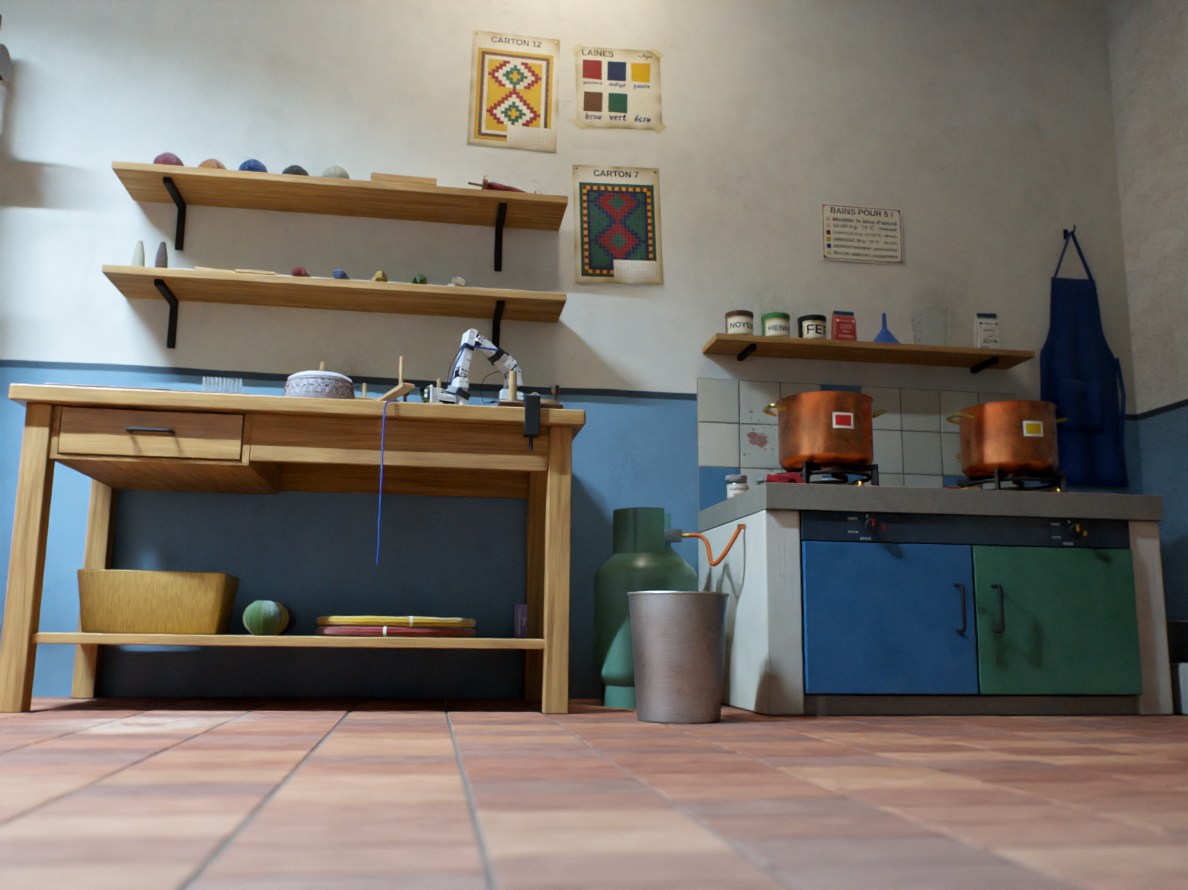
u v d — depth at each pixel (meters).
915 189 3.601
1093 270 3.657
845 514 2.655
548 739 1.919
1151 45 3.587
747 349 3.281
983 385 3.516
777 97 3.578
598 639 2.833
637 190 3.439
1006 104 3.715
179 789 1.261
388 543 3.123
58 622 2.944
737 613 2.821
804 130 3.573
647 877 0.836
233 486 2.875
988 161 3.665
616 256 3.387
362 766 1.501
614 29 3.526
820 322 3.311
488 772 1.453
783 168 3.537
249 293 3.066
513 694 3.105
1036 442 2.919
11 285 3.080
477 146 3.379
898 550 2.652
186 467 2.548
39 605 2.422
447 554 3.144
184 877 0.814
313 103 3.318
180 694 2.962
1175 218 3.436
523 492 3.151
